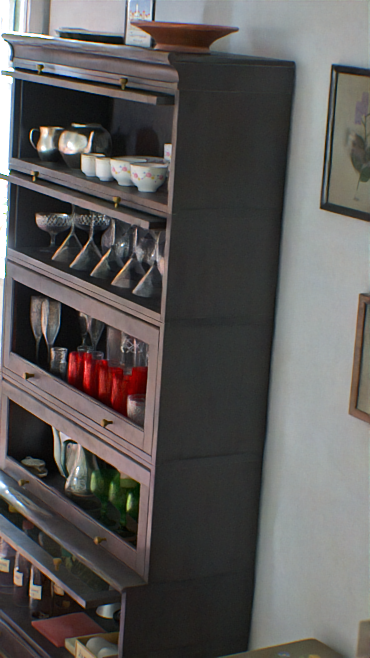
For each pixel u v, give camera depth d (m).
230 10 3.696
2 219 5.846
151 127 4.040
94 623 4.142
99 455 3.758
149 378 3.509
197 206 3.410
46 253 4.141
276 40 3.527
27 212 4.202
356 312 3.307
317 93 3.394
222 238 3.461
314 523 3.489
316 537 3.485
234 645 3.733
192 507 3.583
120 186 3.674
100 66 3.645
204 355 3.506
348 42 3.283
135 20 3.522
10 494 4.124
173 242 3.400
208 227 3.436
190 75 3.326
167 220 3.398
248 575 3.707
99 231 4.324
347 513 3.373
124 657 3.580
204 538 3.620
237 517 3.654
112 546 3.720
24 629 4.101
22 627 4.113
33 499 4.096
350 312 3.326
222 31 3.403
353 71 3.241
